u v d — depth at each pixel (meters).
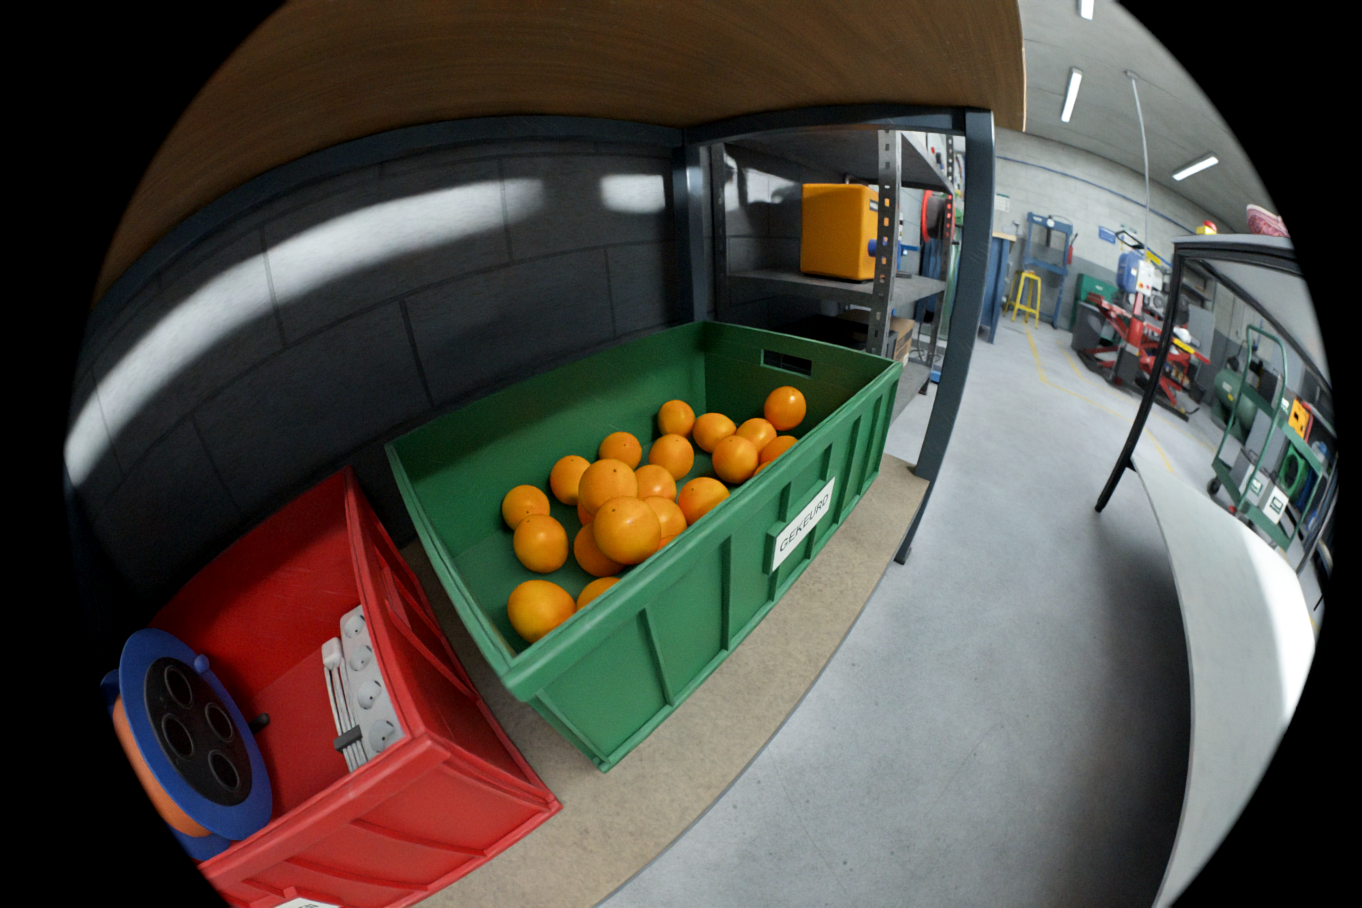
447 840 0.155
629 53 0.246
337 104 0.124
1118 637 0.470
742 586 0.349
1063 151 2.291
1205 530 0.372
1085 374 1.999
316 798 0.077
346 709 0.271
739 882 0.310
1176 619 0.421
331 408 0.401
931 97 0.283
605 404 0.621
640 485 0.514
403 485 0.299
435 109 0.252
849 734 0.479
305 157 0.171
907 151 0.673
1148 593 0.521
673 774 0.288
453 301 0.499
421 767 0.122
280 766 0.174
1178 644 0.368
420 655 0.246
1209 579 0.276
